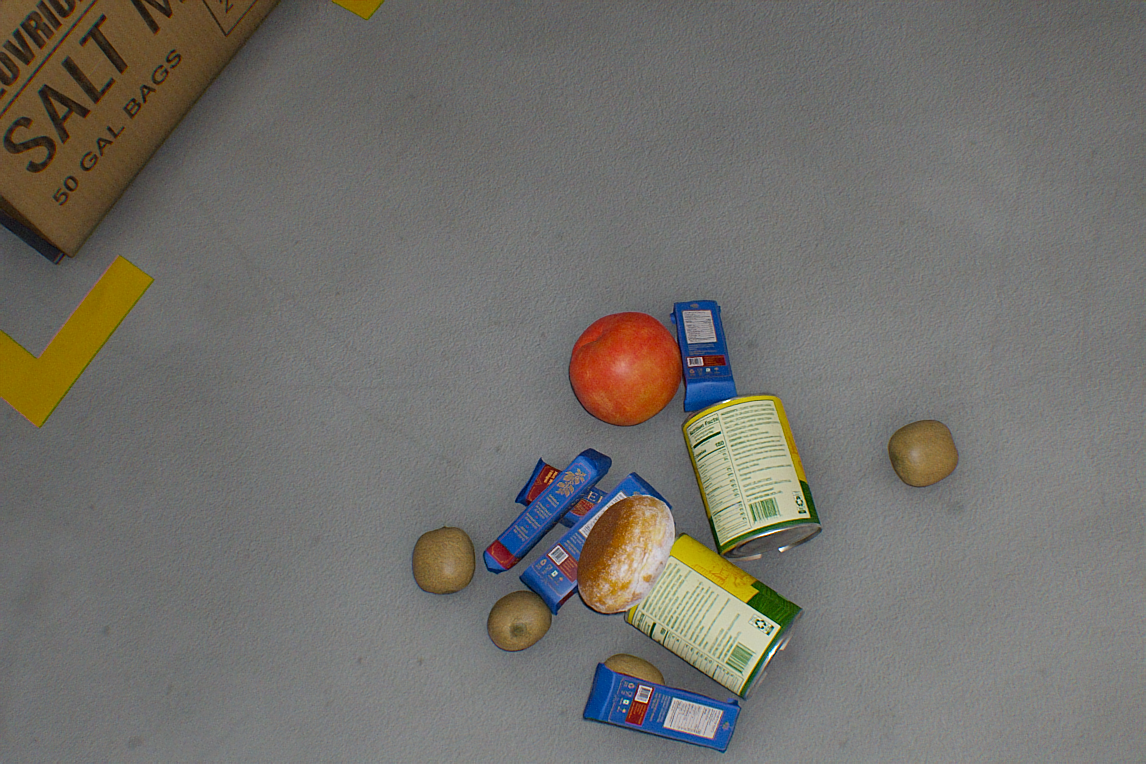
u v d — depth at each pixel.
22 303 1.132
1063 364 1.010
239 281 1.113
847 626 0.966
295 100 1.164
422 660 0.994
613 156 1.110
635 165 1.105
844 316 1.043
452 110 1.142
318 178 1.136
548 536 1.013
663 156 1.105
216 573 1.033
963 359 1.021
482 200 1.110
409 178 1.125
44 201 1.062
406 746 0.974
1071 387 1.004
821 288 1.052
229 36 1.158
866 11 1.129
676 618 0.915
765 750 0.945
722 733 0.929
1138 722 0.919
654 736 0.957
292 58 1.180
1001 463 0.991
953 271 1.044
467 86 1.148
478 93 1.144
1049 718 0.928
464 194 1.114
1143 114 1.070
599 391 0.971
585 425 1.038
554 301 1.074
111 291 1.124
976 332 1.026
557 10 1.163
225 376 1.086
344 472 1.048
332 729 0.984
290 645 1.008
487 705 0.977
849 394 1.022
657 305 1.063
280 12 1.198
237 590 1.027
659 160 1.104
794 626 0.960
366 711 0.986
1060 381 1.006
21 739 1.007
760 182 1.087
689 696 0.917
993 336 1.024
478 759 0.965
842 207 1.072
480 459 1.039
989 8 1.117
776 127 1.102
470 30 1.167
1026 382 1.009
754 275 1.062
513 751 0.965
